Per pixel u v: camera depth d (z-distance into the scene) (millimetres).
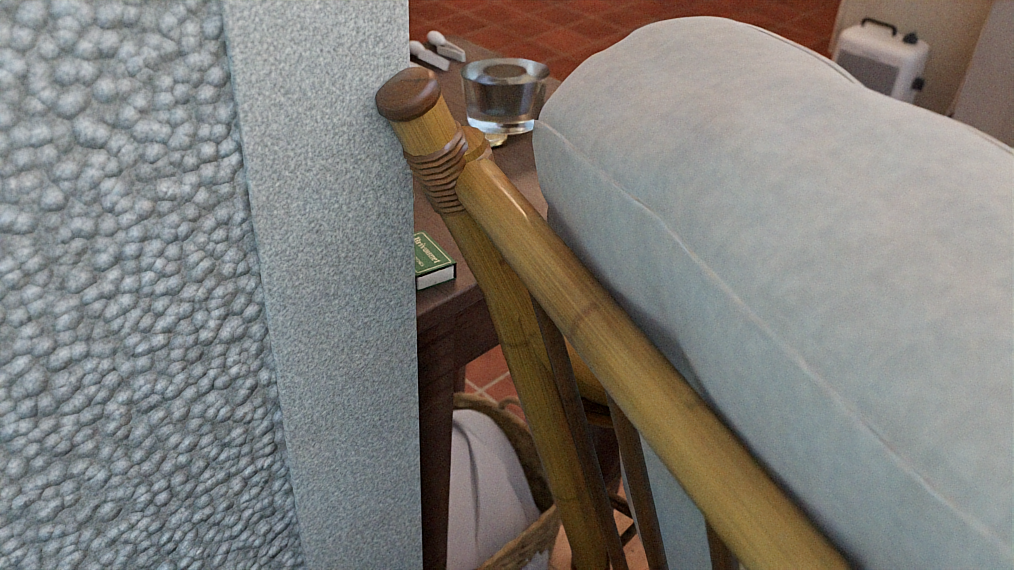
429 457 838
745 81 391
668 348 445
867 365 293
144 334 481
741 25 457
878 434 288
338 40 477
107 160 422
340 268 556
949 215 307
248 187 482
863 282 303
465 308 798
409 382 659
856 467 298
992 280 288
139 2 399
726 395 366
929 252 299
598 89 447
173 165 447
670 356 452
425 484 856
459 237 573
